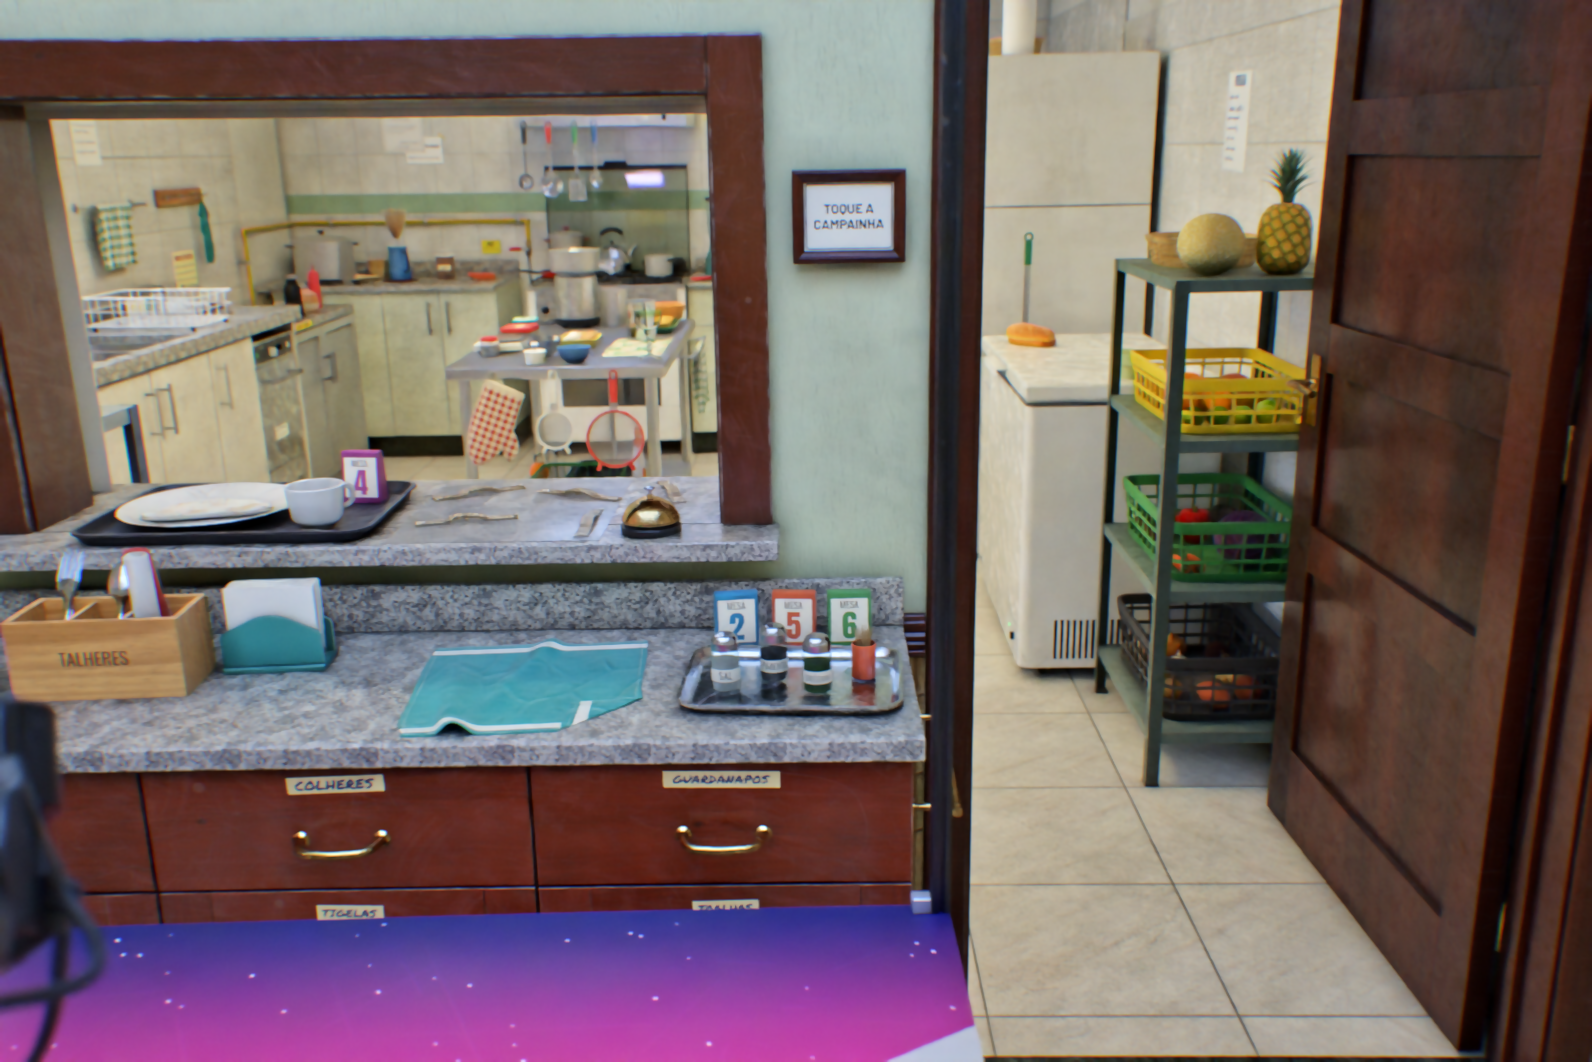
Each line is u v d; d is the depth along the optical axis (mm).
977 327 1856
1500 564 2162
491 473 6646
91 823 1622
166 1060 1221
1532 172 2080
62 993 508
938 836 1397
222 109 1994
